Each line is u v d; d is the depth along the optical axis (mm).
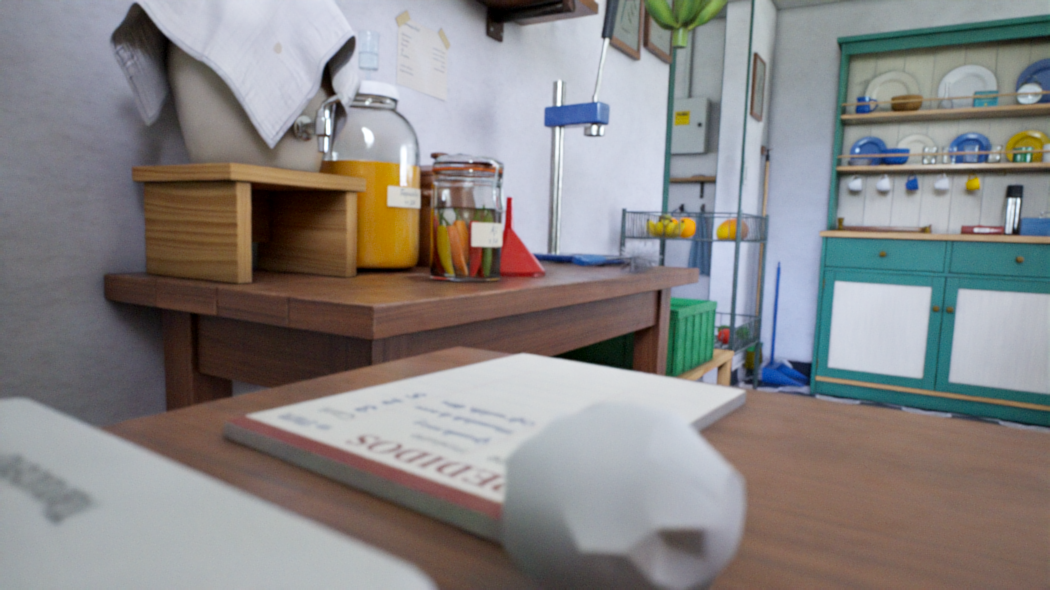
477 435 261
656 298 1361
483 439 256
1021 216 3427
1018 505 226
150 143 838
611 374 382
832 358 3577
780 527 203
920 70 3607
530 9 1396
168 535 118
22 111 717
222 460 244
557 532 134
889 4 3670
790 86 3963
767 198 4078
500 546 185
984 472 258
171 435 270
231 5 695
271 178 740
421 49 1262
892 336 3422
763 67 3711
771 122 4033
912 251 3340
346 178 835
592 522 130
